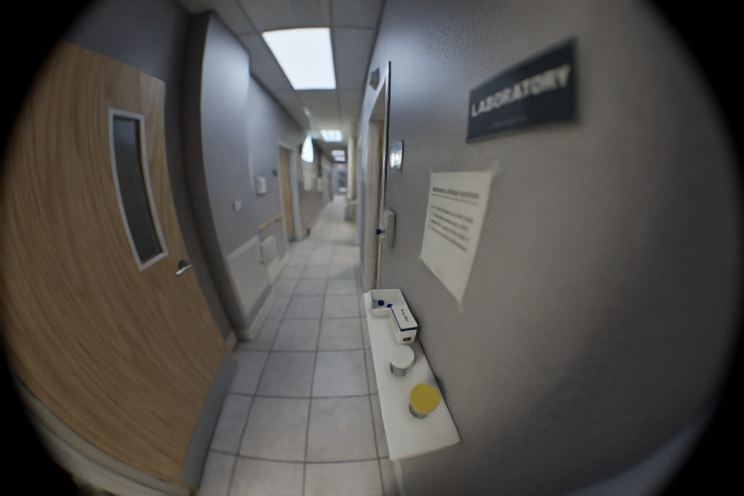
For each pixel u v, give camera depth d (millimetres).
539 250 168
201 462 507
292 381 1192
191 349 781
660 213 51
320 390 1152
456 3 194
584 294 115
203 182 959
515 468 132
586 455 64
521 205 189
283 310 1947
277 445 760
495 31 151
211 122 902
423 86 416
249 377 1159
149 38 300
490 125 216
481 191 258
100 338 283
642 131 50
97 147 260
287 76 1606
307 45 1119
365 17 829
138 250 605
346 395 1132
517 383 177
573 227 127
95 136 238
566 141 120
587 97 84
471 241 290
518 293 196
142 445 264
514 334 196
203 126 838
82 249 256
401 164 661
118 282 407
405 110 580
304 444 795
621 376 67
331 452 771
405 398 355
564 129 118
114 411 229
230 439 716
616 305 85
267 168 2247
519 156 182
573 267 128
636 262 71
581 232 119
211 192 1024
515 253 202
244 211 1482
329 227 5397
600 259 102
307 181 4746
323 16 799
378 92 1018
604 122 78
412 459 501
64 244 186
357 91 2118
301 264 3052
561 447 92
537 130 147
